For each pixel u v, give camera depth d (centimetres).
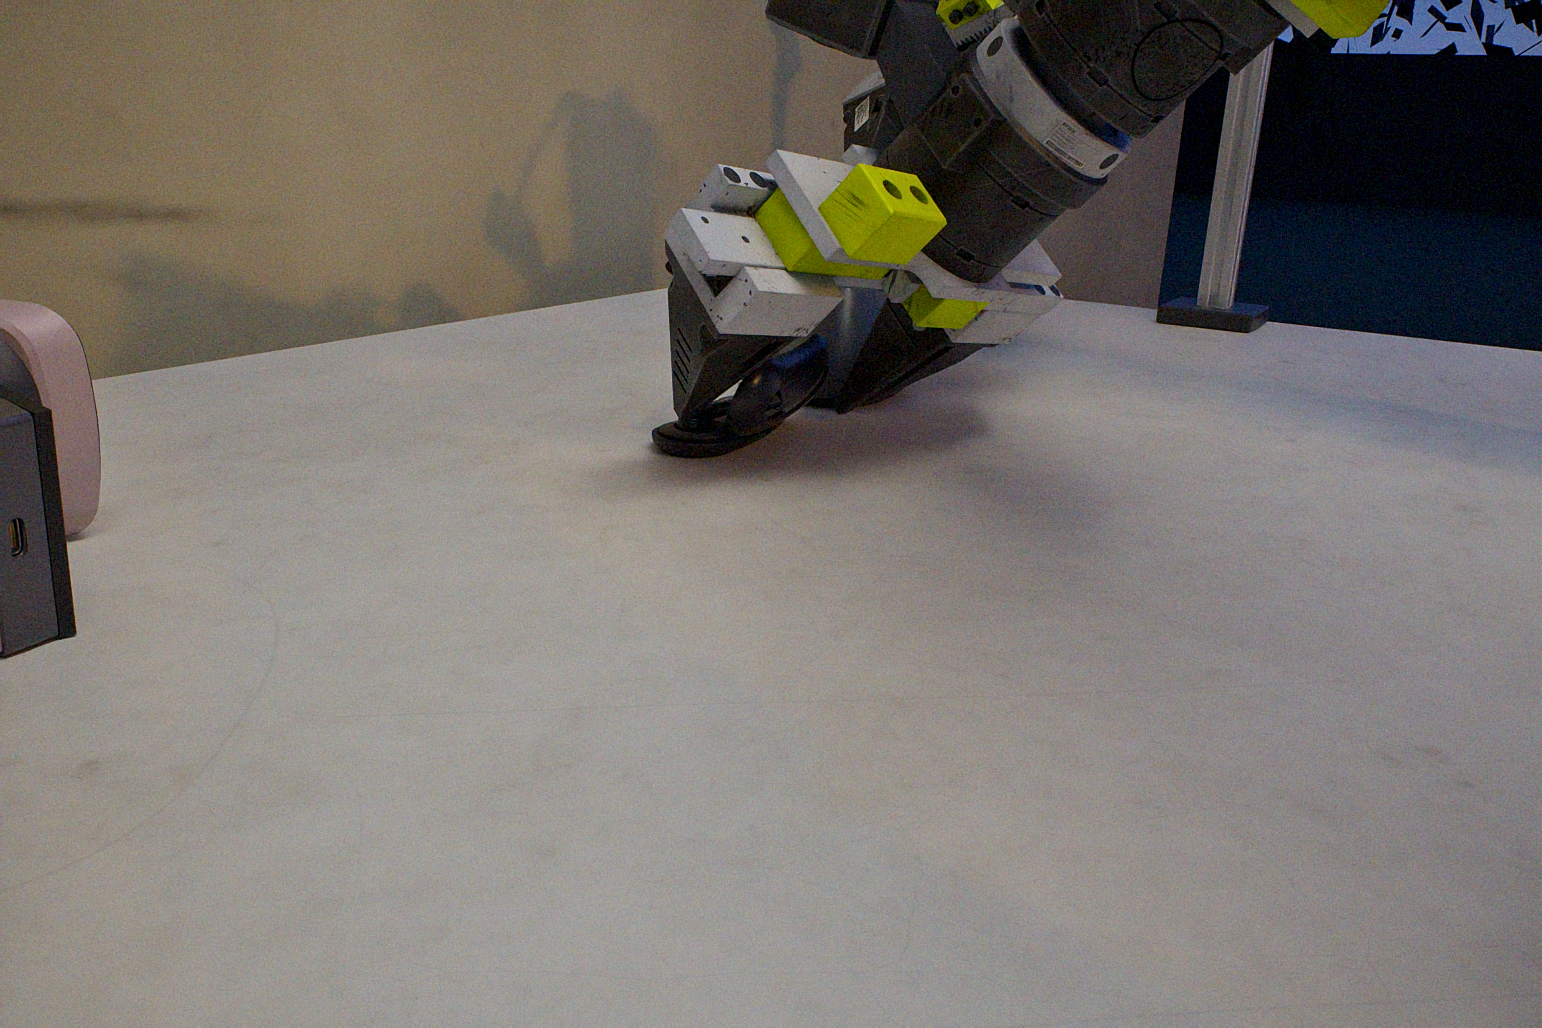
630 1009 18.0
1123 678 29.4
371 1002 17.9
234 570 33.8
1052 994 18.6
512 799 23.3
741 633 31.1
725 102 104.9
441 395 54.8
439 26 77.0
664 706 27.1
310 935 19.3
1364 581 36.5
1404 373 69.2
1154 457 49.3
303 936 19.2
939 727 26.7
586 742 25.5
